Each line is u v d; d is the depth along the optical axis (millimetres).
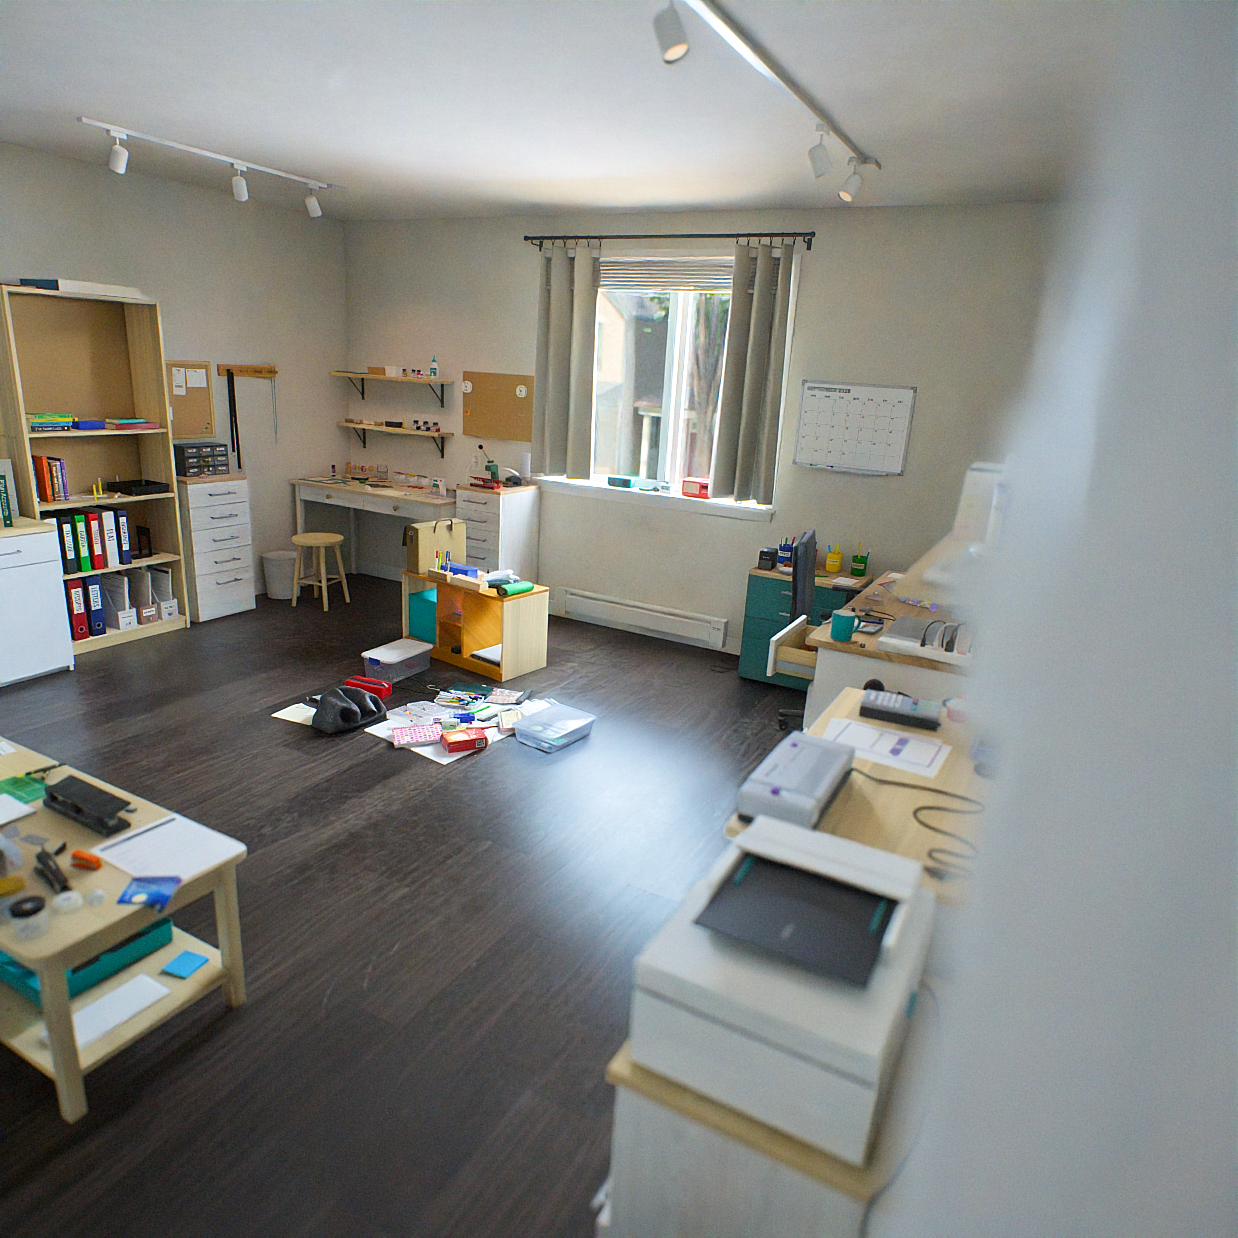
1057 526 186
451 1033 2136
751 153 3361
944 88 2491
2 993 2012
